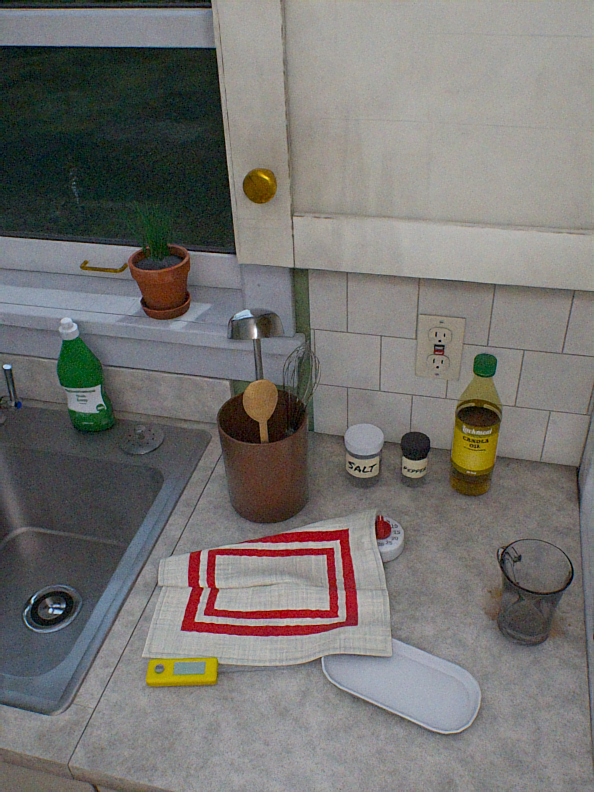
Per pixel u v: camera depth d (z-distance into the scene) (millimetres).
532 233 693
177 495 1225
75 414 1345
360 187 717
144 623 1033
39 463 1359
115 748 893
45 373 1409
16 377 1435
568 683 933
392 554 1092
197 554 1108
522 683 936
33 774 988
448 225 710
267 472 1101
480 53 623
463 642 986
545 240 694
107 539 1424
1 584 1355
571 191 670
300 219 744
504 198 689
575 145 646
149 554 1130
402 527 1152
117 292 1366
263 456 1081
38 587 1346
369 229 732
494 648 977
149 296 1257
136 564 1113
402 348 1190
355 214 735
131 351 1325
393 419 1278
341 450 1300
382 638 976
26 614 1298
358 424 1216
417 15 618
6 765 994
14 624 1284
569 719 896
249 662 976
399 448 1297
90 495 1370
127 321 1282
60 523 1435
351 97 670
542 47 609
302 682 951
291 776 857
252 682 954
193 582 1070
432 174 693
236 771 865
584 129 637
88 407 1334
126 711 931
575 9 588
